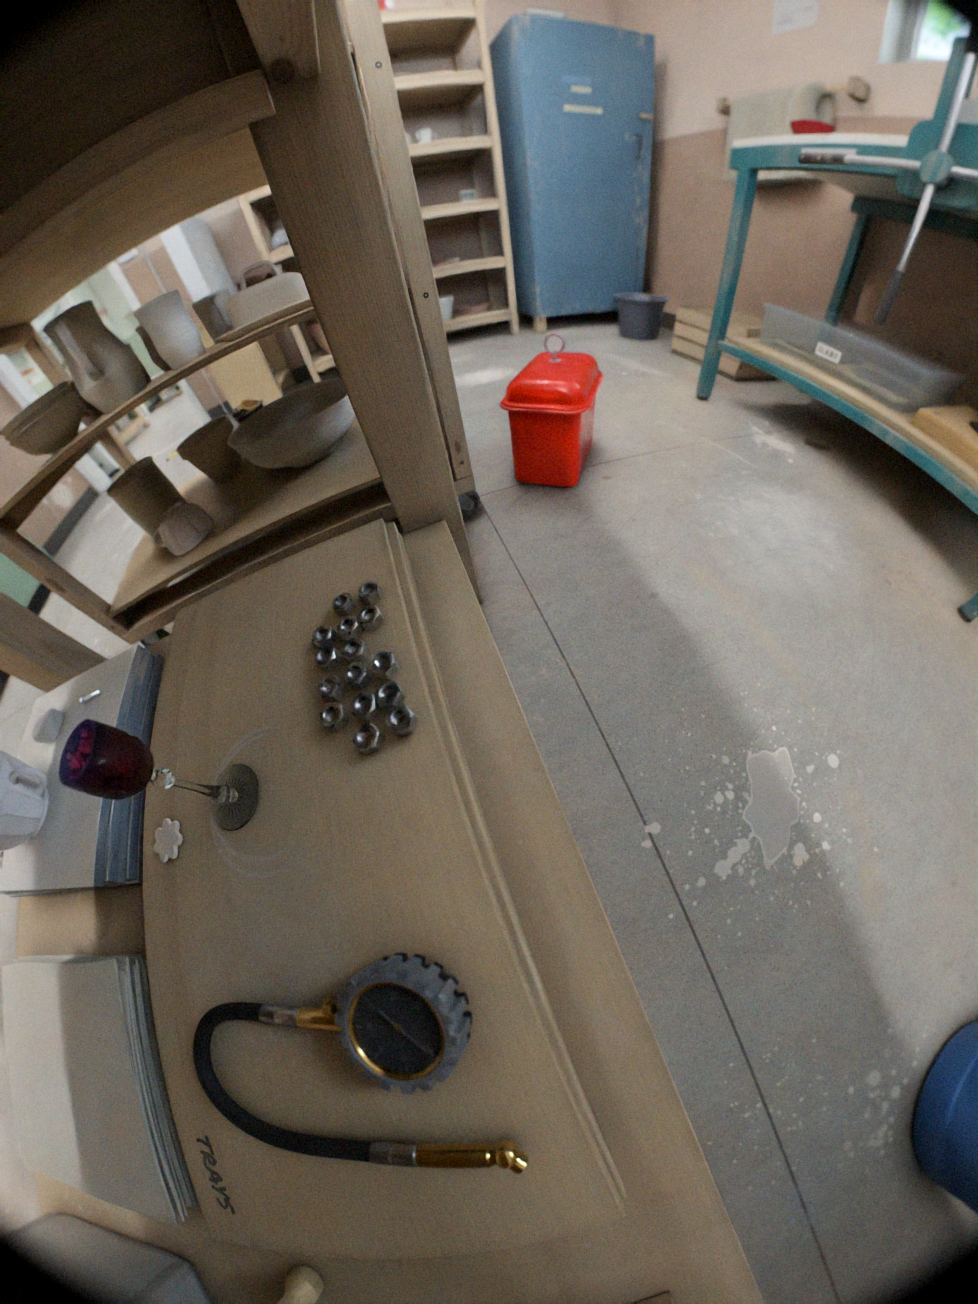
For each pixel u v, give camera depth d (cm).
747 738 46.2
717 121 62.9
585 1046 16.5
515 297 157.5
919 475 75.9
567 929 21.4
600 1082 14.8
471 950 16.1
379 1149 9.0
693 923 34.7
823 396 64.1
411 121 87.0
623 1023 17.0
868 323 73.4
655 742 48.4
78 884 18.9
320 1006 14.5
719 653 54.2
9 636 30.6
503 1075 12.0
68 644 41.8
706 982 30.3
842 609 54.7
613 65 55.2
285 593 33.2
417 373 30.4
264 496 64.3
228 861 19.7
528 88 64.5
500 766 28.8
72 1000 14.3
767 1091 20.3
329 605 31.3
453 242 149.3
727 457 84.5
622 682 54.1
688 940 33.6
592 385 68.6
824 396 63.9
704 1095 22.1
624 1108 13.4
